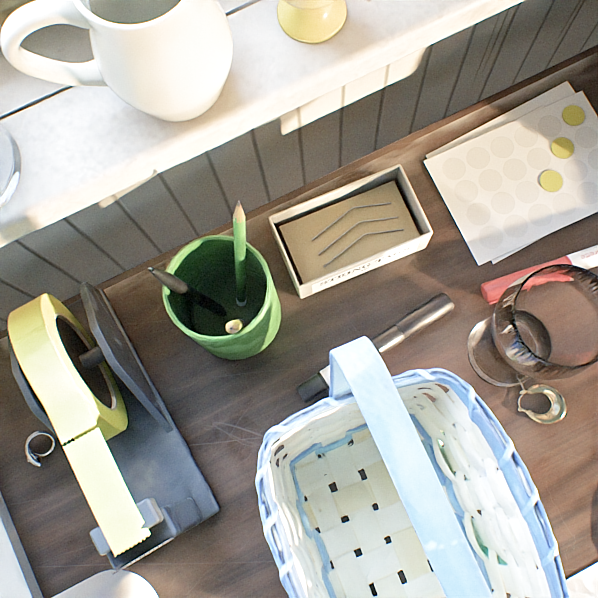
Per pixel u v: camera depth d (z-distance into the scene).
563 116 0.604
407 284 0.579
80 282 0.721
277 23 0.431
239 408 0.562
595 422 0.551
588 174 0.593
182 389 0.567
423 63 0.627
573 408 0.554
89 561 0.541
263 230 0.593
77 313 0.569
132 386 0.505
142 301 0.584
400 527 0.536
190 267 0.519
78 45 0.432
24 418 0.566
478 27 0.613
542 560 0.431
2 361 0.577
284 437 0.467
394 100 0.671
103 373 0.537
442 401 0.487
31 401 0.484
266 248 0.590
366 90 0.624
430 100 0.713
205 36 0.355
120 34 0.325
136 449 0.544
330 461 0.546
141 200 0.615
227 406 0.563
